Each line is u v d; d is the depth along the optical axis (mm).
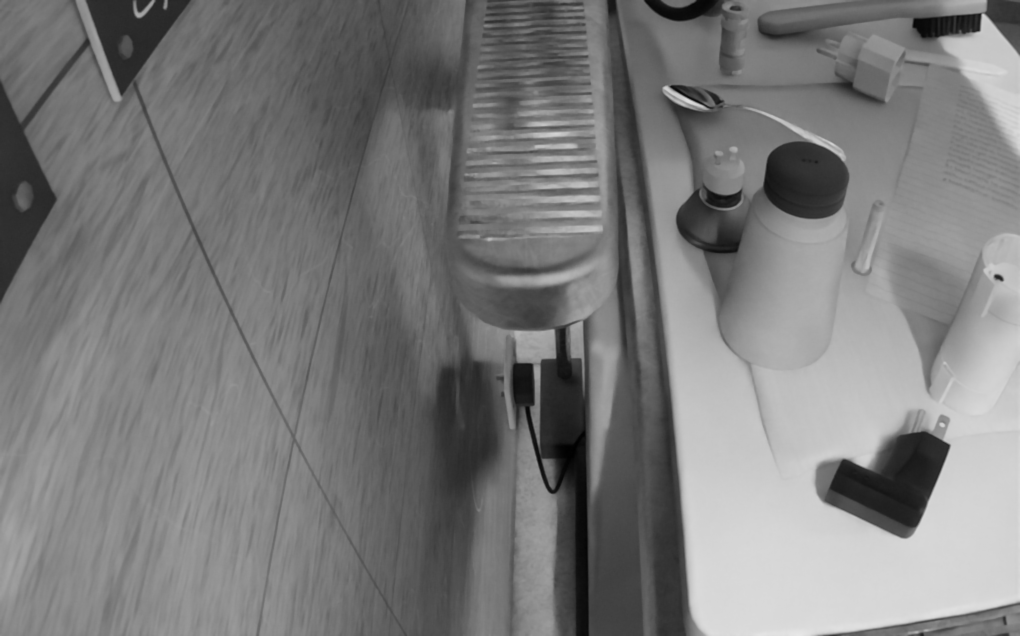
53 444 165
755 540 342
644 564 386
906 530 318
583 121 323
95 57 182
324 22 384
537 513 1409
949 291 424
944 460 328
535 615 1281
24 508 150
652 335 460
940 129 528
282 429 323
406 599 531
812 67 590
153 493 212
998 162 499
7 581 140
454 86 836
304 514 343
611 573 774
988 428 361
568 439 1417
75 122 175
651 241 481
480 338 1003
